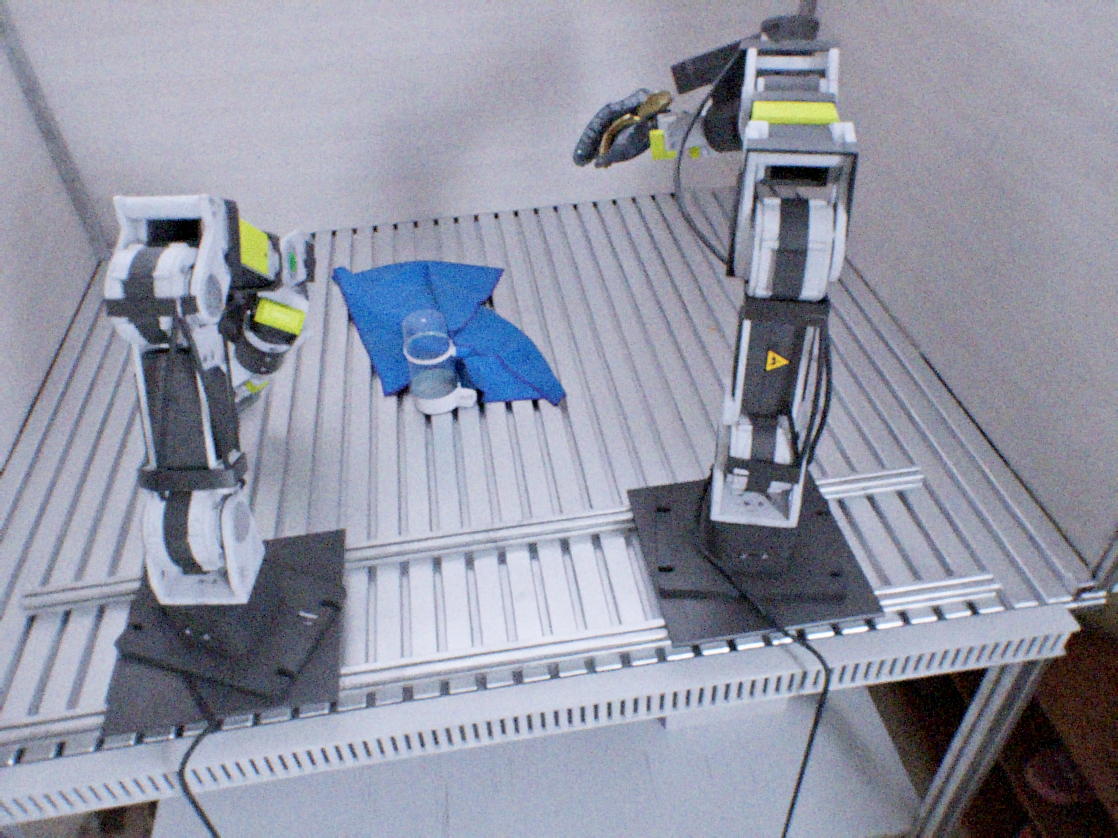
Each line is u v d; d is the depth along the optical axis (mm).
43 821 1603
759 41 846
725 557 850
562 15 1319
